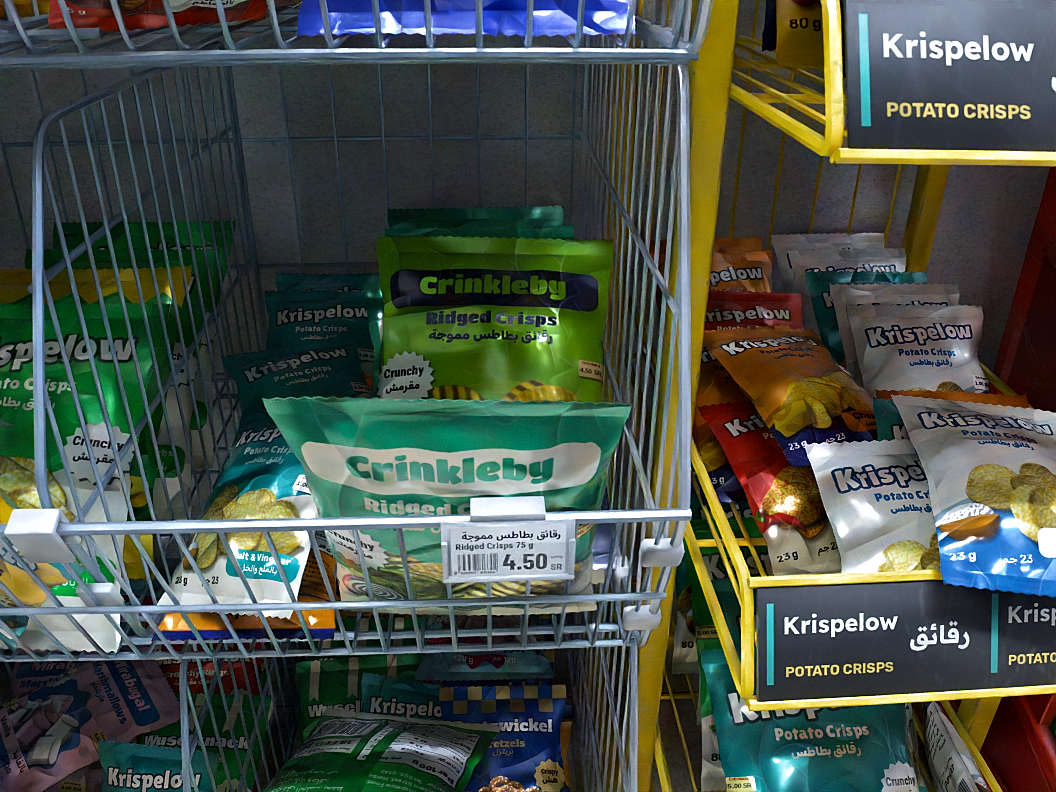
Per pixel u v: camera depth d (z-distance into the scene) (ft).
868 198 3.226
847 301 2.595
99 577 1.721
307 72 2.904
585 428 1.471
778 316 2.701
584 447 1.498
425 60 1.461
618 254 2.986
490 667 3.080
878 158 1.242
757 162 3.139
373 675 3.050
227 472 2.104
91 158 1.728
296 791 2.369
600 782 2.711
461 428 1.459
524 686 3.025
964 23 1.249
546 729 2.922
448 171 3.093
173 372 2.189
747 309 2.713
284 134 2.998
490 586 1.731
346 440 1.474
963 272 3.392
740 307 2.726
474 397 2.042
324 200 3.117
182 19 1.612
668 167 3.130
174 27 1.315
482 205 3.160
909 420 1.989
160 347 2.383
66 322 2.216
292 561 1.900
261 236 3.167
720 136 1.770
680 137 1.495
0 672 3.805
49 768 2.836
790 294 2.759
